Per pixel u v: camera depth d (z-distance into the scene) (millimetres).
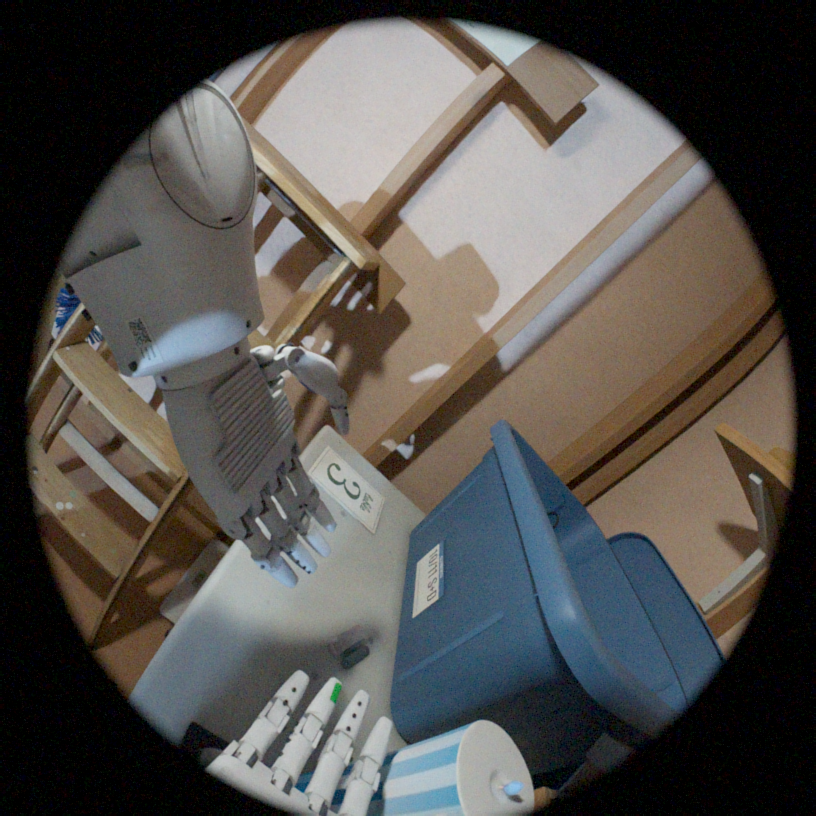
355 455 683
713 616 464
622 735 296
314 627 376
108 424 1007
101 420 994
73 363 560
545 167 721
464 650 337
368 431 1016
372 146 736
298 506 259
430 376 935
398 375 942
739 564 540
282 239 831
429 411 881
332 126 723
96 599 724
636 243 760
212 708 247
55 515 572
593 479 931
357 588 464
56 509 581
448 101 686
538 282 808
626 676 229
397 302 869
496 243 795
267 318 912
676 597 526
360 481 632
